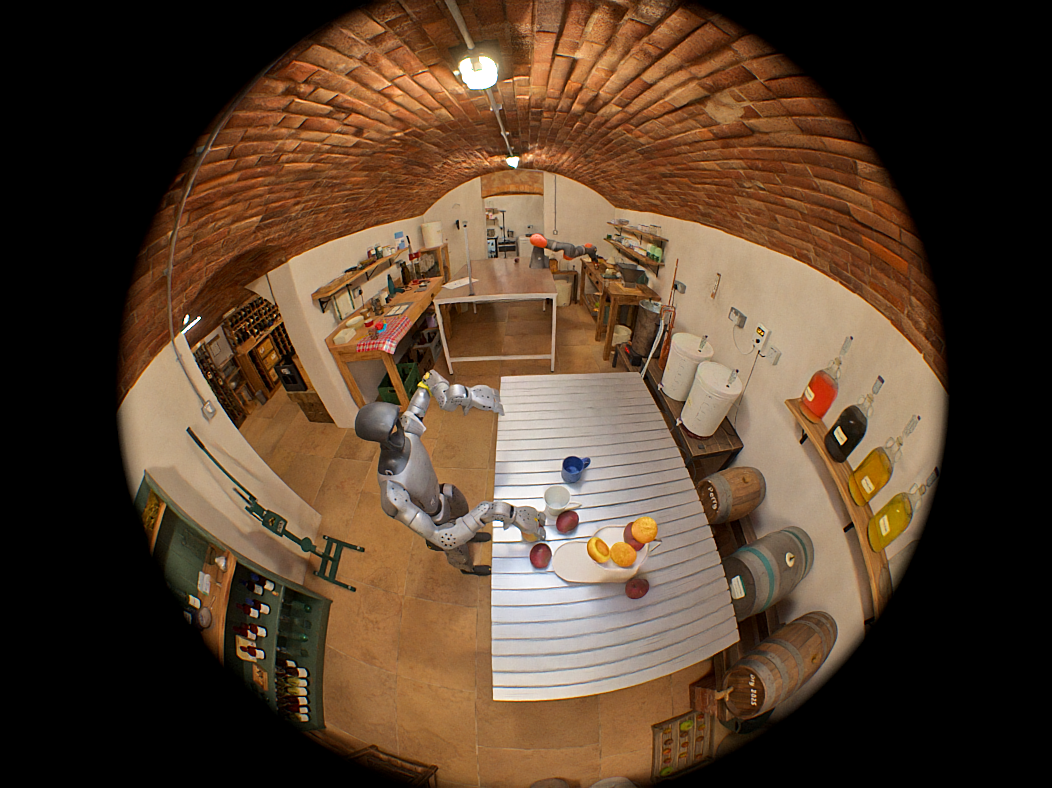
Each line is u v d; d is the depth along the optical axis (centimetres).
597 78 43.6
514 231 628.7
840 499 49.0
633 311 320.3
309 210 94.3
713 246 149.8
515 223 614.0
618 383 146.6
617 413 128.2
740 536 103.0
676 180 121.4
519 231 629.1
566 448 114.1
